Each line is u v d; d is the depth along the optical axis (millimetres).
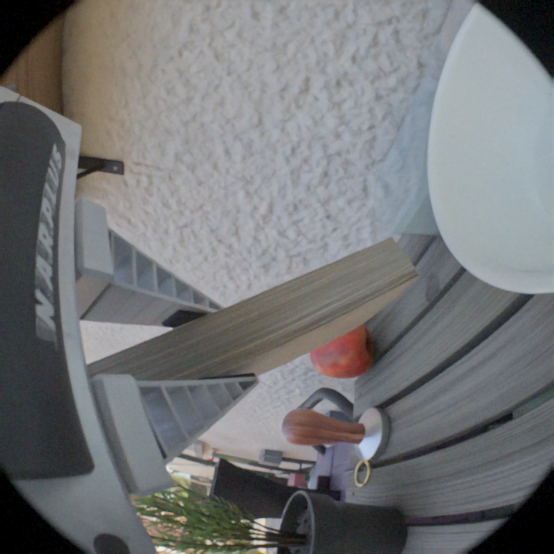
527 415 106
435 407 197
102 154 359
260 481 433
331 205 383
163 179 385
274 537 155
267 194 385
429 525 136
